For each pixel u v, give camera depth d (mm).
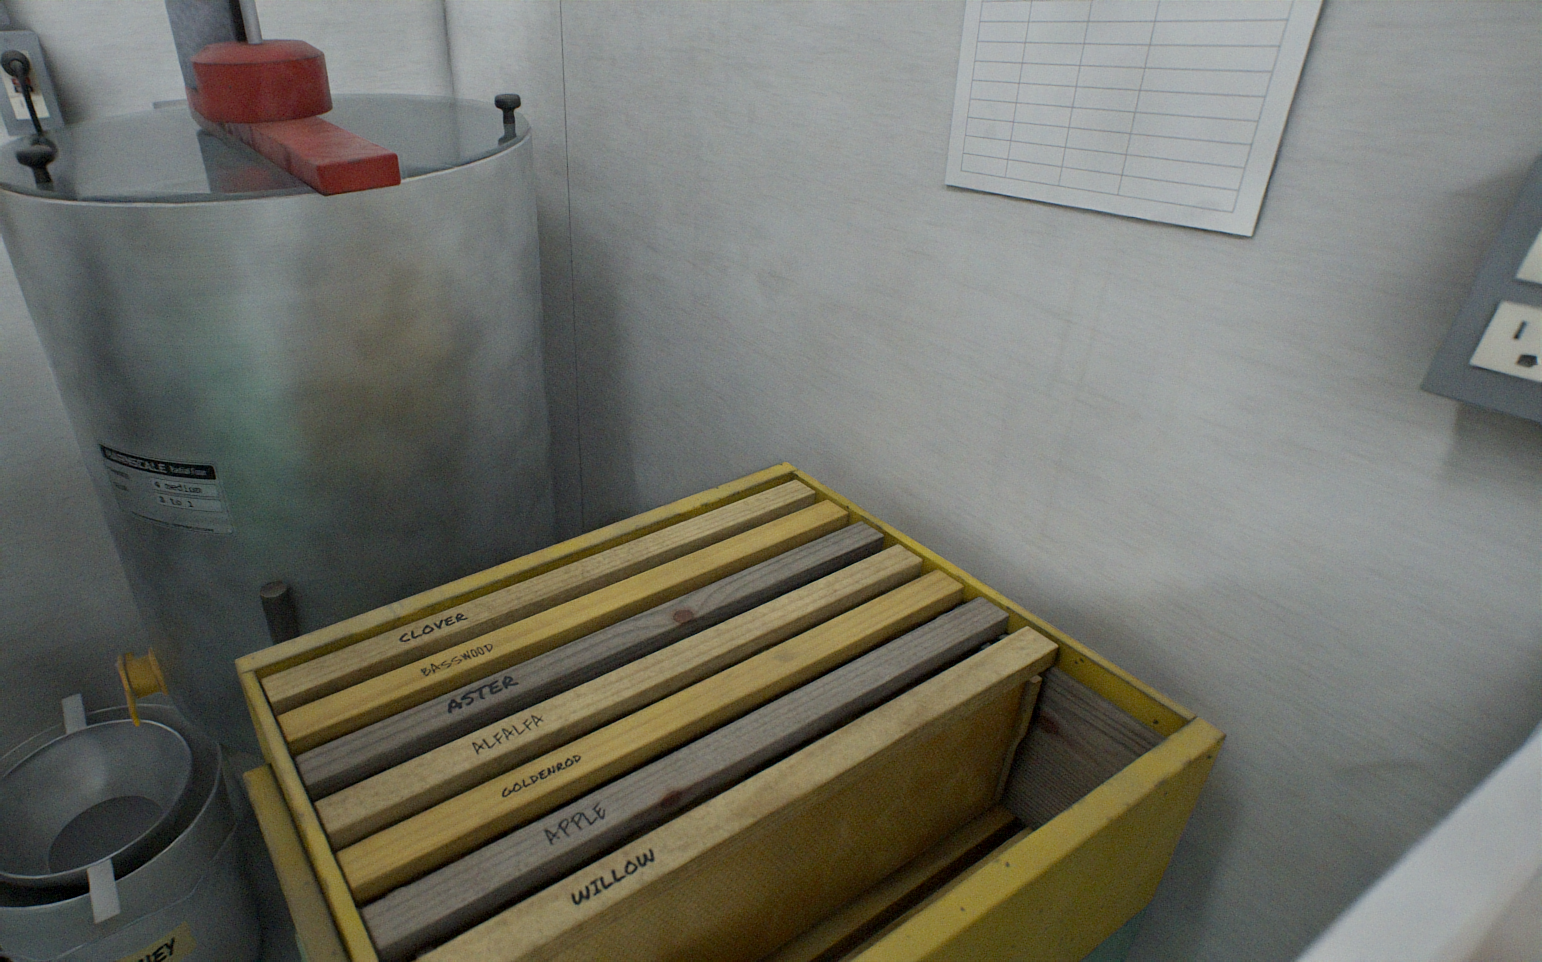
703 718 598
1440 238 454
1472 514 475
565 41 1073
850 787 572
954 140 665
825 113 766
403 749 583
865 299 790
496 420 915
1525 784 273
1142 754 605
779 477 848
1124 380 611
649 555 750
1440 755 519
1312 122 483
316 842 514
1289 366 525
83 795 1191
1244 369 546
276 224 709
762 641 668
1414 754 530
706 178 926
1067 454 664
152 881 1043
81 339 778
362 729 592
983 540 755
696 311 1008
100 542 1387
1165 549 621
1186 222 546
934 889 691
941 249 707
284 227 712
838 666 660
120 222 701
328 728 597
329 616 901
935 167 689
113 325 753
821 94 764
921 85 679
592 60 1037
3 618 1359
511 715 622
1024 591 734
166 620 948
